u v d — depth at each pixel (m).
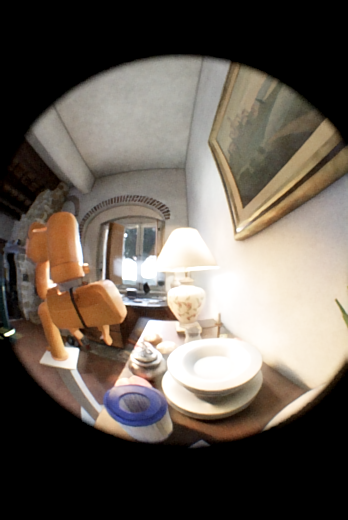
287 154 0.174
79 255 0.188
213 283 1.009
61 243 0.144
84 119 0.737
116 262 2.257
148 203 2.522
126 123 1.255
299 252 0.233
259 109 0.155
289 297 0.256
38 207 1.584
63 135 0.730
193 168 1.701
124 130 1.414
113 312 0.160
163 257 0.675
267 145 0.231
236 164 0.461
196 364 0.232
